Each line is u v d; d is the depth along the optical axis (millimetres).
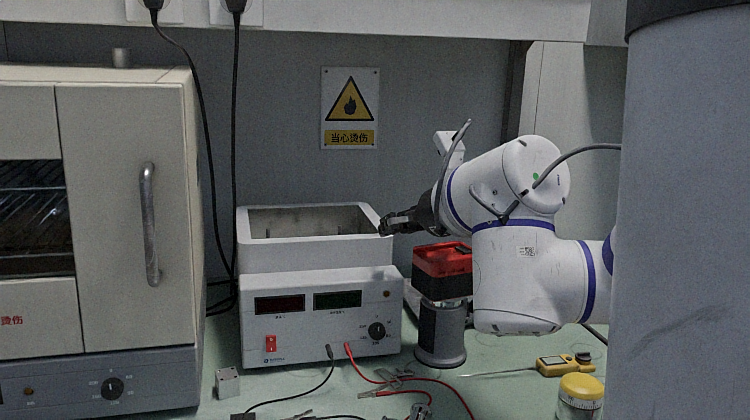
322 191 1315
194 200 858
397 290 953
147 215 690
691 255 221
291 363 943
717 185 213
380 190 1349
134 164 713
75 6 867
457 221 775
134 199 725
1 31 1079
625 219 256
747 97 206
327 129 1273
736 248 210
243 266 945
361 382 925
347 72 1250
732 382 212
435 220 795
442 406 872
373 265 996
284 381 919
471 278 945
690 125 220
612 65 1405
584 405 817
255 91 1219
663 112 231
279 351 932
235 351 1000
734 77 208
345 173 1317
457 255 961
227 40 1178
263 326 913
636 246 245
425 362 978
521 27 1046
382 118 1302
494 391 914
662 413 232
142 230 738
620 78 1420
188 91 808
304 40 1215
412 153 1343
